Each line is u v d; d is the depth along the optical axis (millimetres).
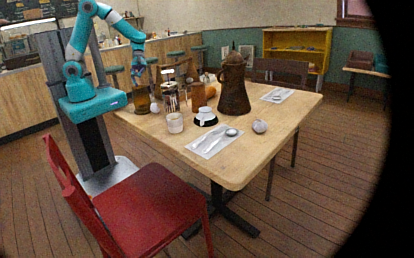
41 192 1547
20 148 2295
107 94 1012
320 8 2444
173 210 751
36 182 1672
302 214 1079
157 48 3669
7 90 2358
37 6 4171
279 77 3276
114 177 1283
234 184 478
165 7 4883
